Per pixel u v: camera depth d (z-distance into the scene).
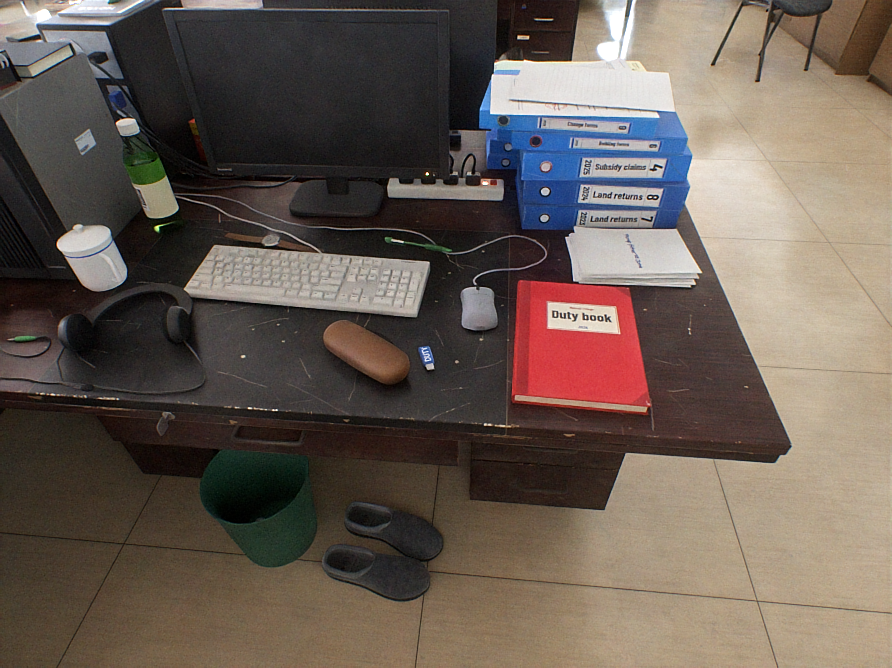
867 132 3.243
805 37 4.356
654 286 0.995
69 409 0.848
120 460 1.618
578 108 0.990
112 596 1.332
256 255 1.039
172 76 1.280
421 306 0.961
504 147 1.305
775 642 1.242
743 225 2.517
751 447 0.749
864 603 1.302
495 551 1.404
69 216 0.990
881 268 2.266
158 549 1.418
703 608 1.297
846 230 2.477
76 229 0.940
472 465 1.291
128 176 1.151
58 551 1.417
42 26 1.083
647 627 1.268
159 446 1.364
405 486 1.545
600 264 1.012
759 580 1.344
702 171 2.907
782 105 3.562
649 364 0.852
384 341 0.839
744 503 1.495
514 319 0.933
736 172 2.894
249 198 1.246
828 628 1.262
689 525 1.450
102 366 0.862
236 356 0.875
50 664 1.225
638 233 1.087
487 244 1.100
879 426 1.679
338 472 1.580
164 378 0.842
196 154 1.416
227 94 1.053
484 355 0.871
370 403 0.801
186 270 1.046
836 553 1.391
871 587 1.329
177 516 1.485
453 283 1.008
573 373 0.813
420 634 1.262
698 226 2.514
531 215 1.115
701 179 2.842
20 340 0.900
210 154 1.132
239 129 1.096
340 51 0.988
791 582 1.339
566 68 1.141
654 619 1.281
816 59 4.232
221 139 1.113
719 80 3.915
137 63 1.157
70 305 0.973
